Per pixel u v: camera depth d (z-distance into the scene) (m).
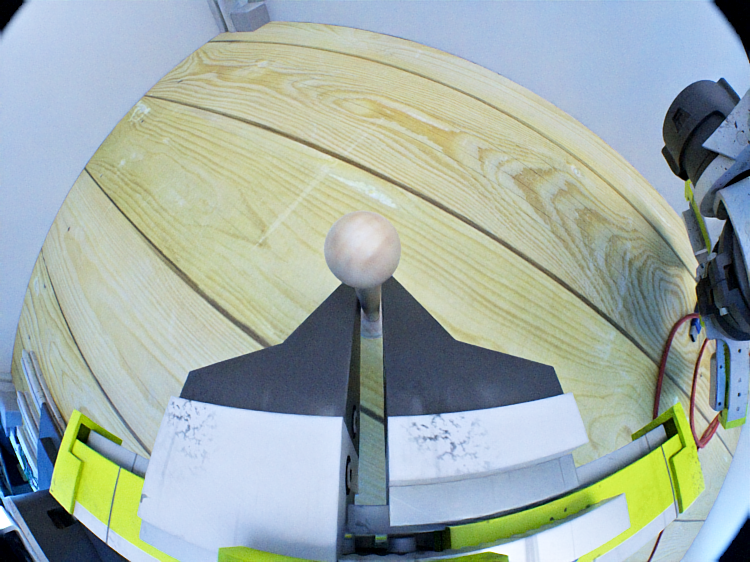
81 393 0.130
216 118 0.188
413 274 0.150
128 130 0.199
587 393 0.129
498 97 0.188
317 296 0.148
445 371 0.051
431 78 0.193
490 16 0.144
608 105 0.146
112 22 0.099
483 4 0.136
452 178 0.165
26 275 0.151
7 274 0.117
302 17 0.227
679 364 0.125
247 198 0.164
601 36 0.095
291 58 0.208
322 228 0.157
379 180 0.165
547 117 0.184
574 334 0.139
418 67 0.198
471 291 0.147
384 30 0.212
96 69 0.128
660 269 0.147
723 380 0.058
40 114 0.090
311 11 0.214
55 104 0.104
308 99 0.187
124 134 0.198
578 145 0.177
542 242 0.154
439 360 0.054
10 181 0.087
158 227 0.162
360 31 0.220
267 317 0.145
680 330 0.133
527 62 0.168
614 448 0.116
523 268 0.150
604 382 0.129
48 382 0.129
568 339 0.138
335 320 0.070
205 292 0.149
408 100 0.185
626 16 0.061
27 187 0.117
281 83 0.196
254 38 0.229
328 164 0.169
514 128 0.178
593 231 0.156
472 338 0.140
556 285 0.146
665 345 0.131
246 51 0.219
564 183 0.165
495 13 0.139
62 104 0.113
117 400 0.130
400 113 0.181
